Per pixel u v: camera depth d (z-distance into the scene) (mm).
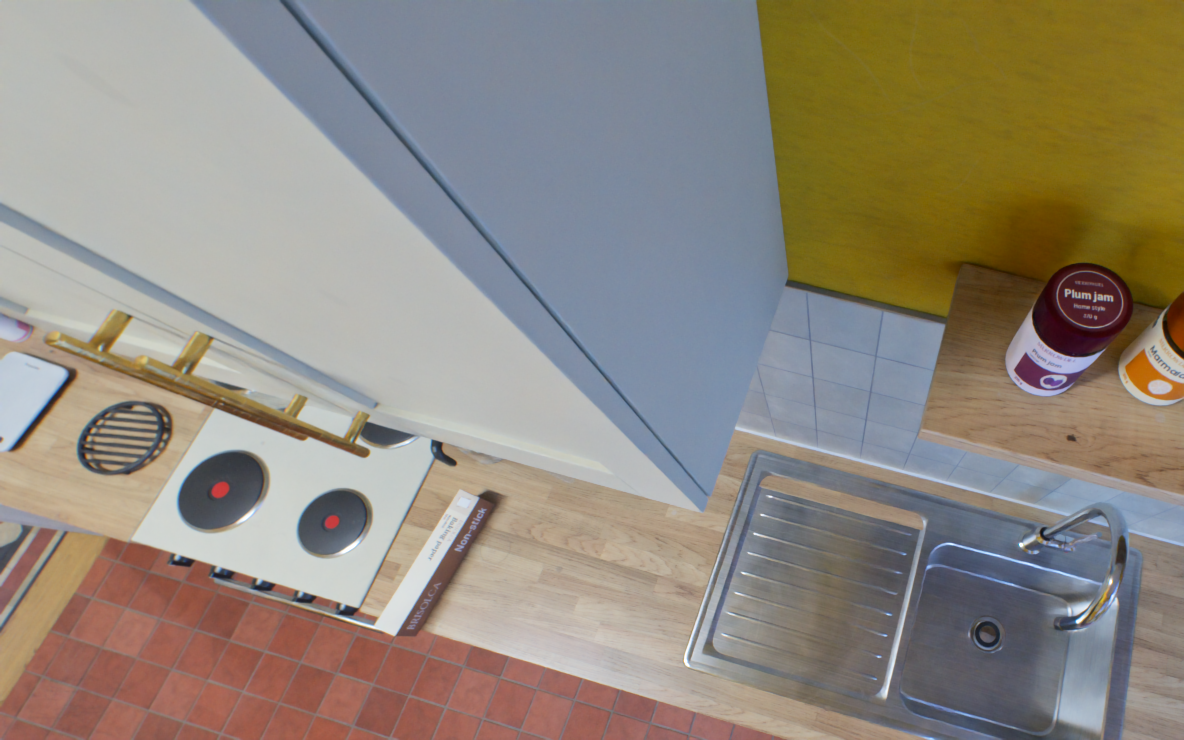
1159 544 1030
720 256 385
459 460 1068
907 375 707
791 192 475
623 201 253
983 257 487
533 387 277
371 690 1814
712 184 342
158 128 159
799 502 1052
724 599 1001
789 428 1011
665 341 335
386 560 1014
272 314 304
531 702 1809
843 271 557
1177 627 989
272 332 340
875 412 841
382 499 1044
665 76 260
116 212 226
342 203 157
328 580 1001
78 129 171
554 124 199
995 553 1021
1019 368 442
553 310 226
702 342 394
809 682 960
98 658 1837
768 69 375
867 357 691
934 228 470
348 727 1783
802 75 373
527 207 196
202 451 1068
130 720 1785
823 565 1020
